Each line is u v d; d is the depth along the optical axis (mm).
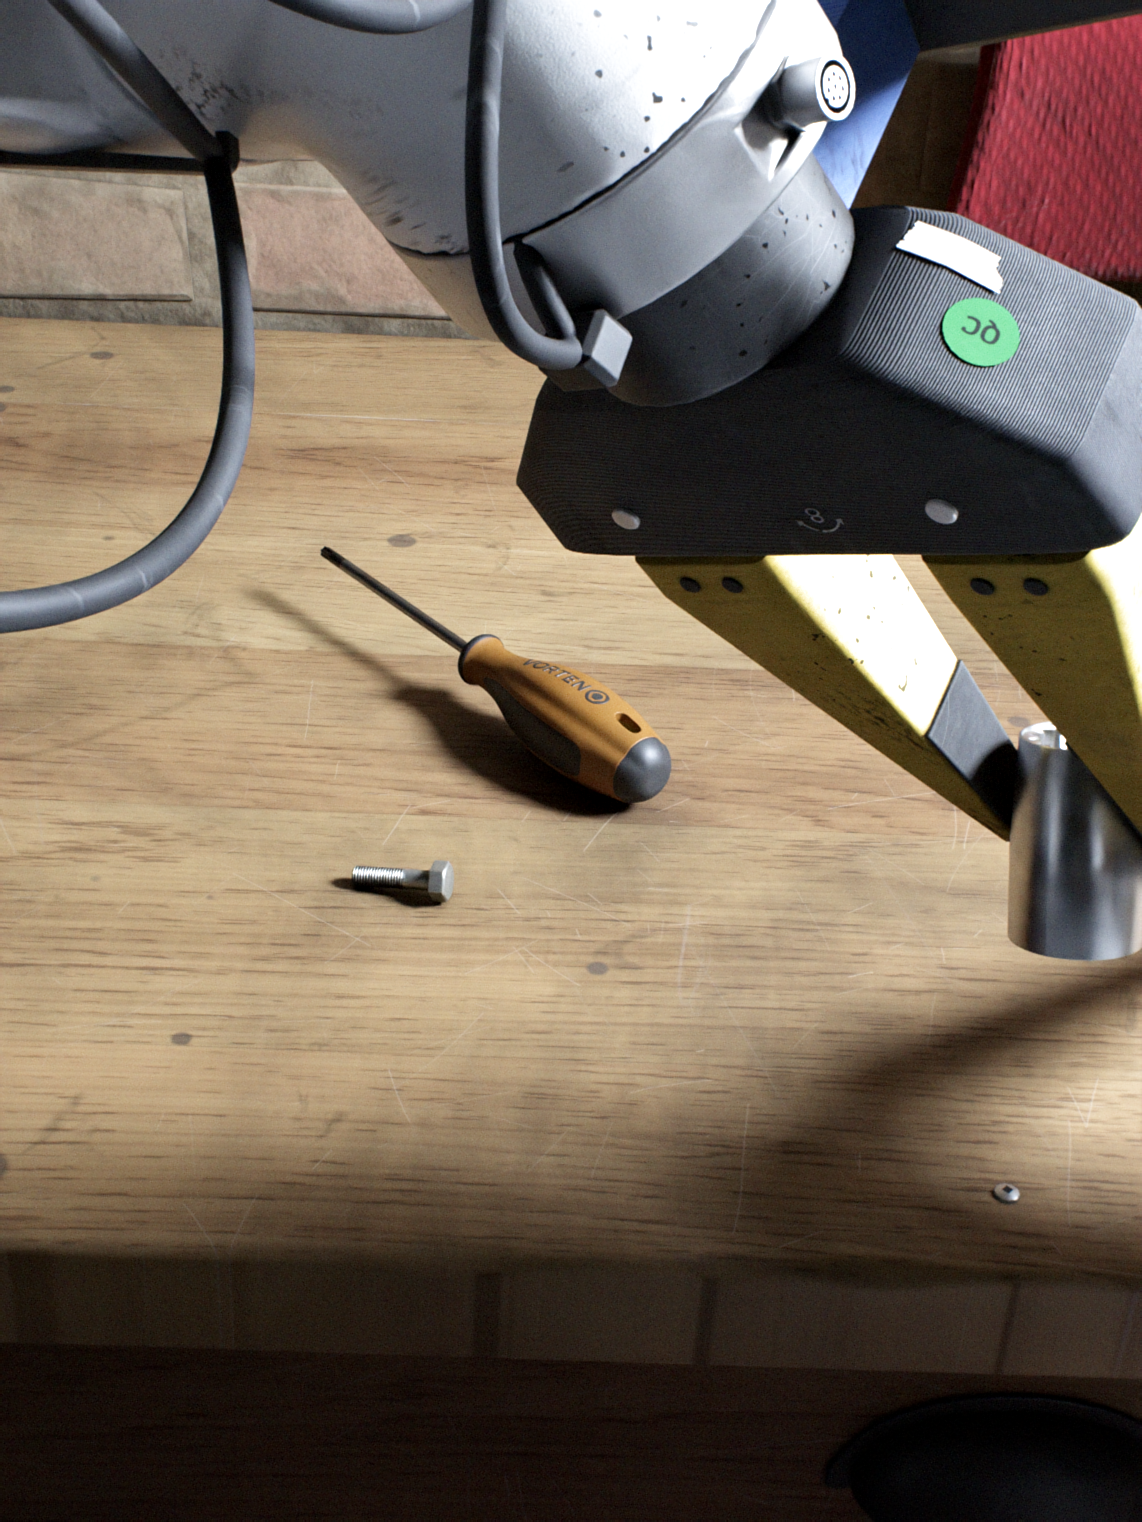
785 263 346
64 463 924
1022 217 974
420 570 854
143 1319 540
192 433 959
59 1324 540
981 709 471
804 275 349
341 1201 544
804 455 367
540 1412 612
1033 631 393
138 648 787
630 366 357
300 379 1022
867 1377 606
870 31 378
